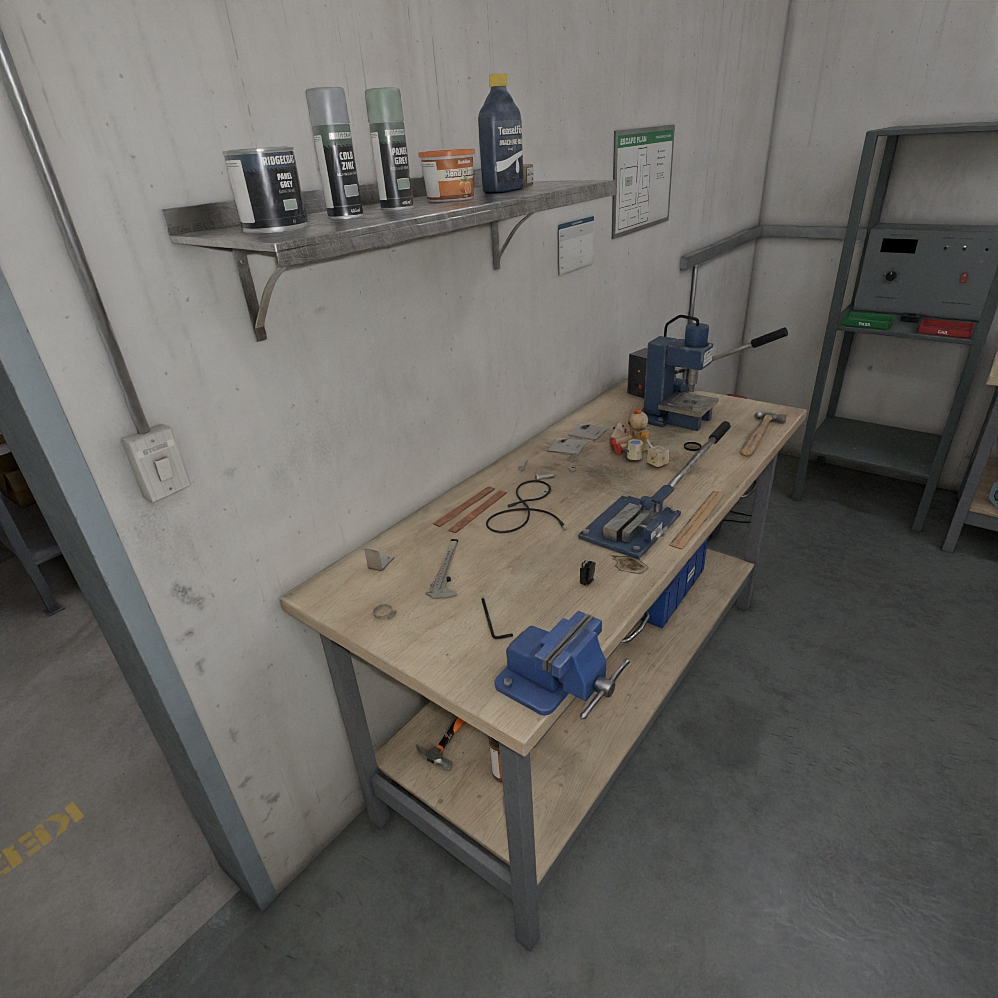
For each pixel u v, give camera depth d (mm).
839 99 2918
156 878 1791
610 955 1560
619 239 2239
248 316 1210
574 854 1782
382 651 1279
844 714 2142
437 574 1494
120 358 1031
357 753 1712
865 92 2851
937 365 3137
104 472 1079
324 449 1443
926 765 1959
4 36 833
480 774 1742
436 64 1401
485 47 1501
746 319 3604
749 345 2021
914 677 2263
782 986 1484
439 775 1747
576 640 1097
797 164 3129
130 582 1162
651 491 1773
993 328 2938
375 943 1614
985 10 2516
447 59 1421
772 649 2421
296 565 1470
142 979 1573
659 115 2227
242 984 1551
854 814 1836
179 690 1306
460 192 1290
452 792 1699
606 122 1981
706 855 1759
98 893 1764
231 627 1372
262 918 1682
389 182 1183
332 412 1433
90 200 958
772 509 3280
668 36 2134
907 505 3239
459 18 1417
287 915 1685
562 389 2207
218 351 1182
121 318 1036
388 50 1296
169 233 1051
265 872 1661
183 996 1536
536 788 1695
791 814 1847
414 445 1680
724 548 3007
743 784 1939
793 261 3328
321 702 1663
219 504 1269
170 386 1128
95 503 1076
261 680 1480
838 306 2826
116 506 1110
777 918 1611
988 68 2581
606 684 1092
